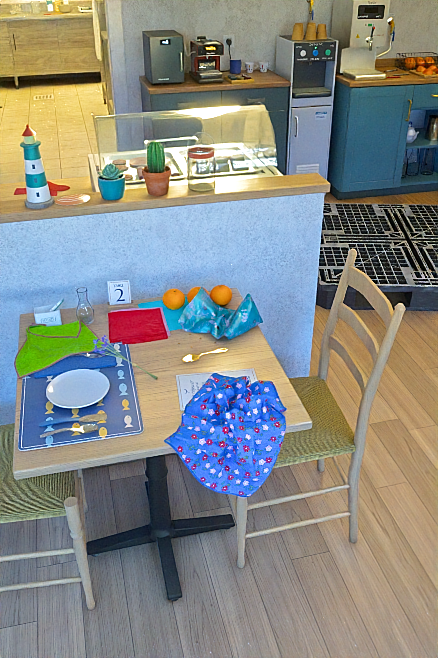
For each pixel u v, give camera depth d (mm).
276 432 1495
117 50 4302
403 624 1849
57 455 1416
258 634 1828
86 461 1406
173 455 2466
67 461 1400
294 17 4481
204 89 4084
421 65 4663
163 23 4294
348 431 1915
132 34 4283
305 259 2164
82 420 1509
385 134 4548
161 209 1944
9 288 1955
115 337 1821
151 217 1949
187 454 1457
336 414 1982
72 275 1985
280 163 4491
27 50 8189
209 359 1734
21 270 1935
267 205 2024
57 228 1894
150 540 2077
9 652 1780
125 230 1950
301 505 2246
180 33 4354
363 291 1888
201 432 1476
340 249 3708
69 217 1885
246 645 1799
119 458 1424
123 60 4344
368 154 4598
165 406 1562
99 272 2002
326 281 3377
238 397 1566
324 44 4243
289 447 1854
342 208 4292
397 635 1820
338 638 1815
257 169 2197
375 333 3209
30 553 1741
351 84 4283
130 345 1794
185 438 1451
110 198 1903
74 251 1945
